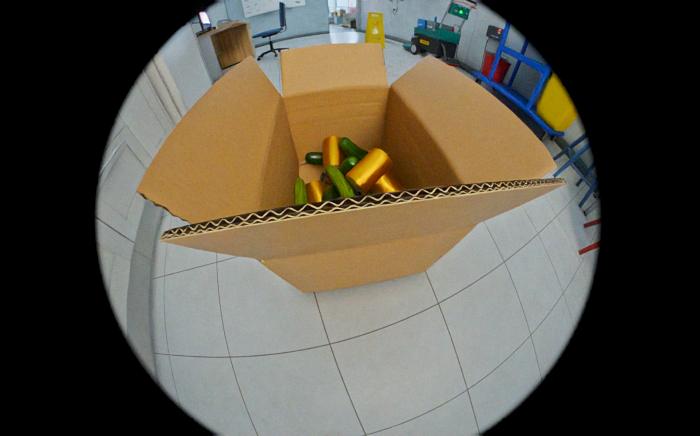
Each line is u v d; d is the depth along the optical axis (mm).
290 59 411
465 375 325
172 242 76
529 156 186
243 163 246
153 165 105
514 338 351
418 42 1693
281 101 446
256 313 437
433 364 358
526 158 190
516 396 242
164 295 428
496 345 354
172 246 528
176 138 133
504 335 364
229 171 214
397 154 555
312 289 431
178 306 417
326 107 521
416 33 1616
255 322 423
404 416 284
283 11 1380
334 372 364
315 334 416
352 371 365
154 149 514
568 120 634
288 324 427
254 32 2894
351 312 445
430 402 299
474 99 268
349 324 429
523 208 589
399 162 553
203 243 90
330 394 330
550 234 519
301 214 75
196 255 515
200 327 395
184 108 657
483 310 417
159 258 499
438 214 114
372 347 397
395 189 457
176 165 133
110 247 253
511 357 321
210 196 175
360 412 300
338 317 439
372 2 2481
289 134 543
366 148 694
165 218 595
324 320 435
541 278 433
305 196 537
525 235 526
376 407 307
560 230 524
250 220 73
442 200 82
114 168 289
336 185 488
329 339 409
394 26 2456
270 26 2914
